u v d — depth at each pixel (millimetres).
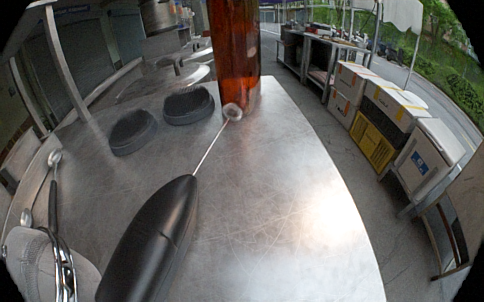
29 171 115
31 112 186
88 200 128
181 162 158
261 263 92
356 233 94
